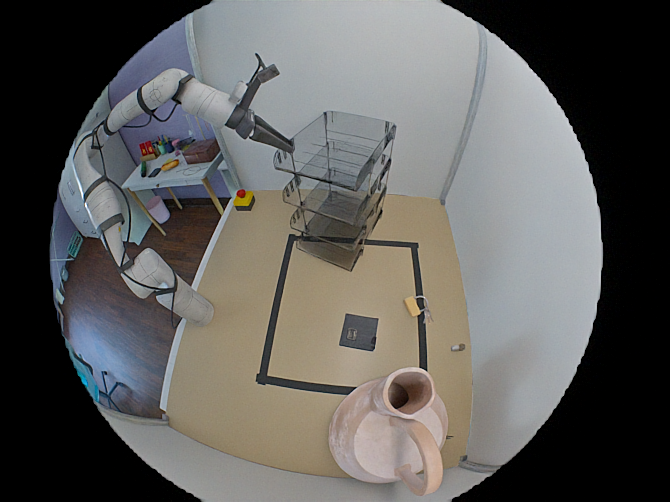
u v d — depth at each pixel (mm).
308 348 613
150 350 1355
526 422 215
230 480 270
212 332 646
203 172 1269
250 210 922
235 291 724
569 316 210
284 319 665
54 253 1412
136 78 911
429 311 638
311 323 654
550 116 207
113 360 1261
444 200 879
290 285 727
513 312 400
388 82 551
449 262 736
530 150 325
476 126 560
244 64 525
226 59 502
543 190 304
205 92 336
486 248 554
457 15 252
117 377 1177
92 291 1660
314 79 572
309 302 692
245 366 588
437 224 832
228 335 641
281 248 810
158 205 1941
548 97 172
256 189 997
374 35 426
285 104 651
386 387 276
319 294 704
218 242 845
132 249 1942
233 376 571
